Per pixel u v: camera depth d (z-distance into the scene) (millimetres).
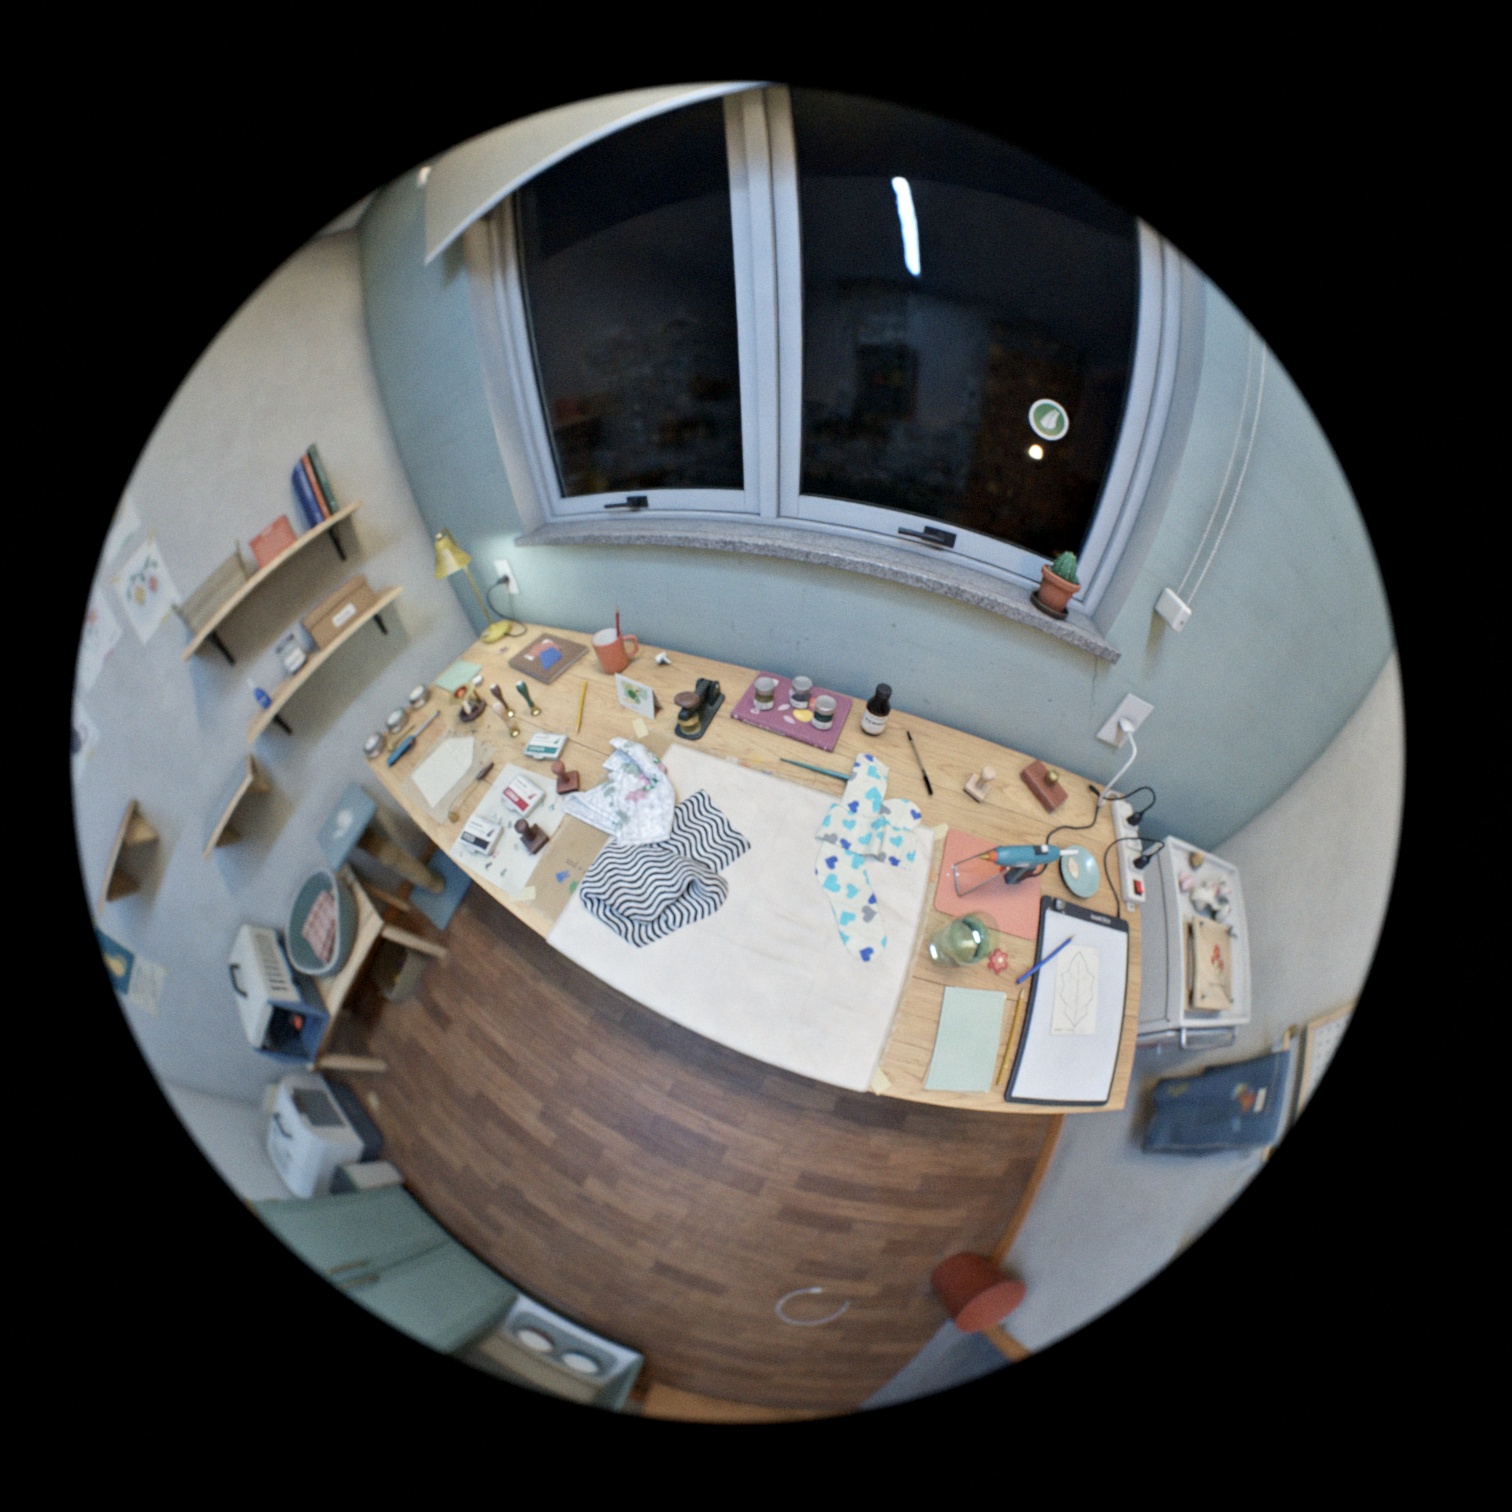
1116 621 367
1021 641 494
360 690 849
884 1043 359
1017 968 389
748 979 428
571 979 1035
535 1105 735
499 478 639
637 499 679
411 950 971
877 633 627
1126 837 420
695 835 553
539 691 808
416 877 1047
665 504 676
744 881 516
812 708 708
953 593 477
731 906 493
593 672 837
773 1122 743
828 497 555
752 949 453
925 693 673
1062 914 417
